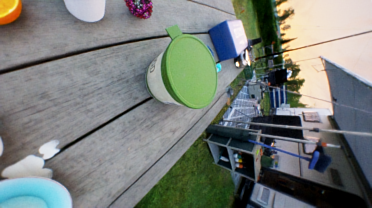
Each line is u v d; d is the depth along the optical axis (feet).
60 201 0.389
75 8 0.429
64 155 0.452
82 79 0.524
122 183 0.639
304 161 7.685
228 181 7.203
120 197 1.385
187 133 2.418
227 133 4.314
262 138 3.710
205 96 0.689
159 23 0.881
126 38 0.693
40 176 0.377
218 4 1.748
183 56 0.567
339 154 6.719
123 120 0.678
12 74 0.333
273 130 4.580
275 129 4.568
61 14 0.442
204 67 0.695
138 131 0.746
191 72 0.606
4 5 0.261
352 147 6.144
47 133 0.412
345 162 6.106
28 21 0.358
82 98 0.523
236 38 1.395
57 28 0.436
